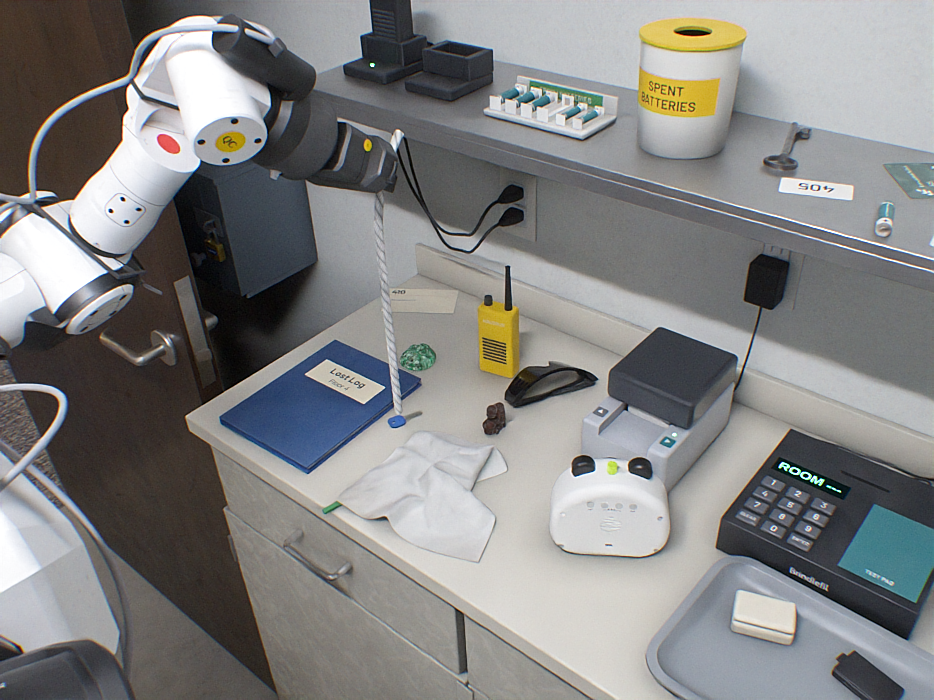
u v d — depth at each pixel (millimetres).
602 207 1266
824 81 977
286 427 1230
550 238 1362
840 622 929
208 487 1583
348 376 1323
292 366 1373
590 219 1291
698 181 900
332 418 1242
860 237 790
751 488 1039
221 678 1986
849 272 1067
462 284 1528
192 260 1689
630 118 1052
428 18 1309
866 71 943
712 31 909
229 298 2158
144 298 1362
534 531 1071
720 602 969
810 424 1192
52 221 823
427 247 1552
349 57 1461
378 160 878
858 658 890
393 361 1091
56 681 433
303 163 825
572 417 1245
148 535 2000
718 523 1070
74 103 769
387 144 892
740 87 1044
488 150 1031
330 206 1699
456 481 1089
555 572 1017
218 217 1593
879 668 895
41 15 1140
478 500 1080
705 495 1109
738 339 1222
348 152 856
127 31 1097
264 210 1653
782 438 1192
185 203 1652
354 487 1133
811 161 930
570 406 1266
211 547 1739
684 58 879
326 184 927
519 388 1251
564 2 1144
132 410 1655
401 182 1528
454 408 1272
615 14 1105
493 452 1165
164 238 1247
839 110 982
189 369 1380
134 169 783
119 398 1672
